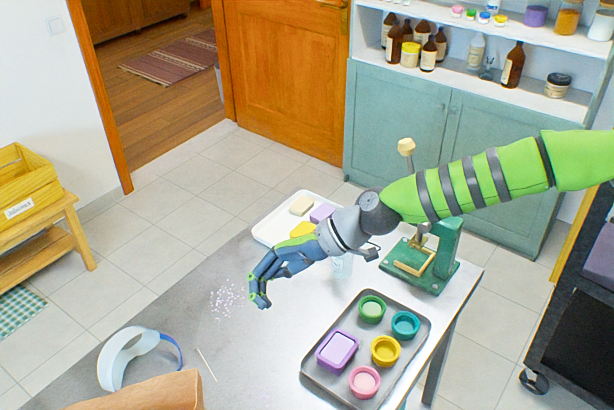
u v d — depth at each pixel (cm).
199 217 290.5
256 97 341.6
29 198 218.3
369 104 272.5
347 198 303.9
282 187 312.7
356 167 302.5
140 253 267.7
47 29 234.0
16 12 220.5
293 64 306.2
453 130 248.4
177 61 461.4
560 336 202.5
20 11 221.7
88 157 277.4
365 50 271.0
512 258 264.0
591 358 194.5
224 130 366.4
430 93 245.6
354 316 124.5
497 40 245.4
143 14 506.0
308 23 283.2
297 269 85.5
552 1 222.4
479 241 274.2
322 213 151.6
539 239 250.5
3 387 207.0
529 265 260.1
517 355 218.2
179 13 541.3
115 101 401.9
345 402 105.3
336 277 134.9
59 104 252.3
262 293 85.5
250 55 324.5
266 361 114.9
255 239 146.6
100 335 226.9
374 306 124.0
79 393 108.8
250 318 124.4
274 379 111.3
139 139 357.1
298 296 129.8
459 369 212.9
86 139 272.2
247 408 106.0
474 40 242.0
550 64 236.3
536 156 67.0
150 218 289.9
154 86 422.6
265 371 112.9
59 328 229.9
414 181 74.4
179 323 123.2
